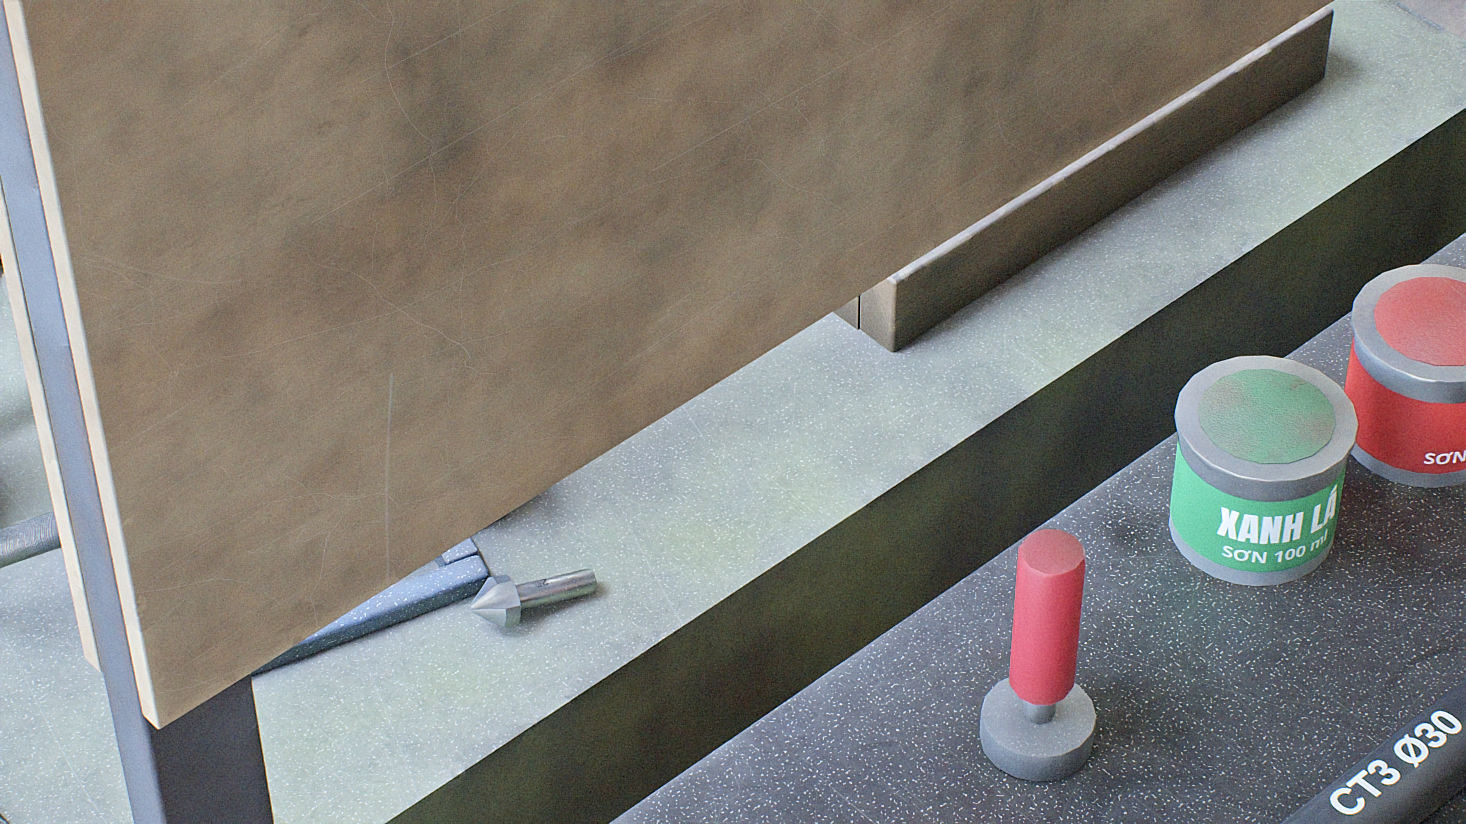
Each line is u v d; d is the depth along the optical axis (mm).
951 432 1355
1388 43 1536
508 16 958
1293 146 1484
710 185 1067
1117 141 1424
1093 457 1435
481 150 981
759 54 1048
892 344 1385
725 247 1090
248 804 1086
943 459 1349
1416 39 1538
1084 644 1271
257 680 1261
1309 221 1457
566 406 1076
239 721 1060
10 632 1279
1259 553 1280
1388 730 1240
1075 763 1222
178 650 1006
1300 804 1215
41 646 1274
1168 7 1199
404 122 951
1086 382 1396
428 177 971
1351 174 1470
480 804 1248
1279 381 1287
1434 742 1196
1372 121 1496
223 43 886
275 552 1013
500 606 1266
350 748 1237
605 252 1047
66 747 1238
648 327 1084
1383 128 1492
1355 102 1506
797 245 1117
